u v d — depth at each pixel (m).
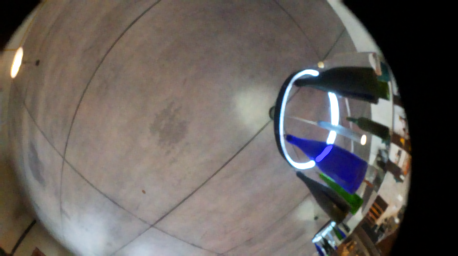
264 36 0.513
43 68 0.442
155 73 0.662
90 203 1.148
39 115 0.660
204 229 1.294
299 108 0.736
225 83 0.696
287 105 0.736
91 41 0.476
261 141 0.865
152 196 1.073
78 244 1.848
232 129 0.829
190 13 0.460
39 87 0.525
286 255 2.147
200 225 1.258
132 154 0.898
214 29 0.523
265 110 0.764
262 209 1.190
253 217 1.239
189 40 0.566
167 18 0.476
